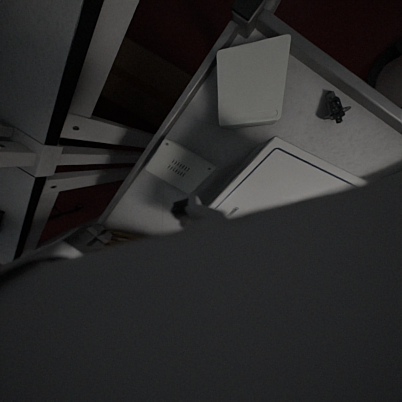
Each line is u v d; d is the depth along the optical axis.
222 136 0.216
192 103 0.205
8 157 0.220
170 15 0.751
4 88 0.203
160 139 0.229
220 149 0.225
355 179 0.113
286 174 0.122
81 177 0.372
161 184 0.276
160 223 0.322
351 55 0.682
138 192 0.296
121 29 0.186
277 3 0.155
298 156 0.115
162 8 0.745
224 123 0.184
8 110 0.218
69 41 0.161
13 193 0.308
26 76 0.189
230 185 0.137
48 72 0.181
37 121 0.216
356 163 0.196
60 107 0.206
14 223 0.363
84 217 1.639
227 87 0.167
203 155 0.234
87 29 0.162
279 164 0.120
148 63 0.627
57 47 0.166
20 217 0.345
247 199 0.140
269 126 0.198
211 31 0.745
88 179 0.400
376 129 0.176
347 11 0.628
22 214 0.337
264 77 0.156
